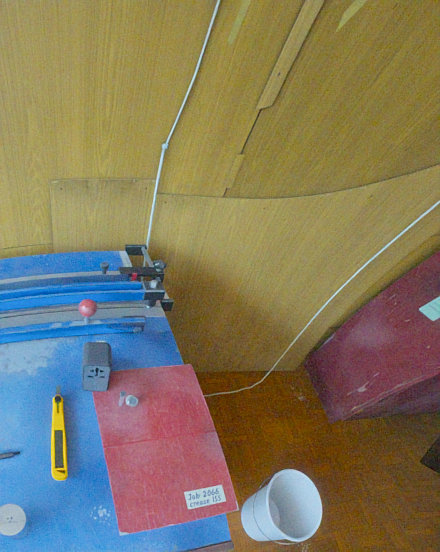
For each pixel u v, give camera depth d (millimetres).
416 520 1211
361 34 555
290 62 547
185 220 790
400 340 1039
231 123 593
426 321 977
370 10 541
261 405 1456
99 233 828
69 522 504
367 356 1154
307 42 542
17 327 606
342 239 858
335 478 1297
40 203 728
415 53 595
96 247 874
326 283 1007
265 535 1067
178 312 1152
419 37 582
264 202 739
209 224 800
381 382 1112
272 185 707
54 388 602
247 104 576
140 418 576
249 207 749
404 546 1164
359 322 1169
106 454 549
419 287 990
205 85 545
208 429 568
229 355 1413
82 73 511
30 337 622
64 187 684
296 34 527
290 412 1443
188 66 524
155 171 661
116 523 504
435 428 1413
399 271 1028
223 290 1049
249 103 576
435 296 960
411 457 1342
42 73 506
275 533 1002
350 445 1369
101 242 859
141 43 498
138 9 478
